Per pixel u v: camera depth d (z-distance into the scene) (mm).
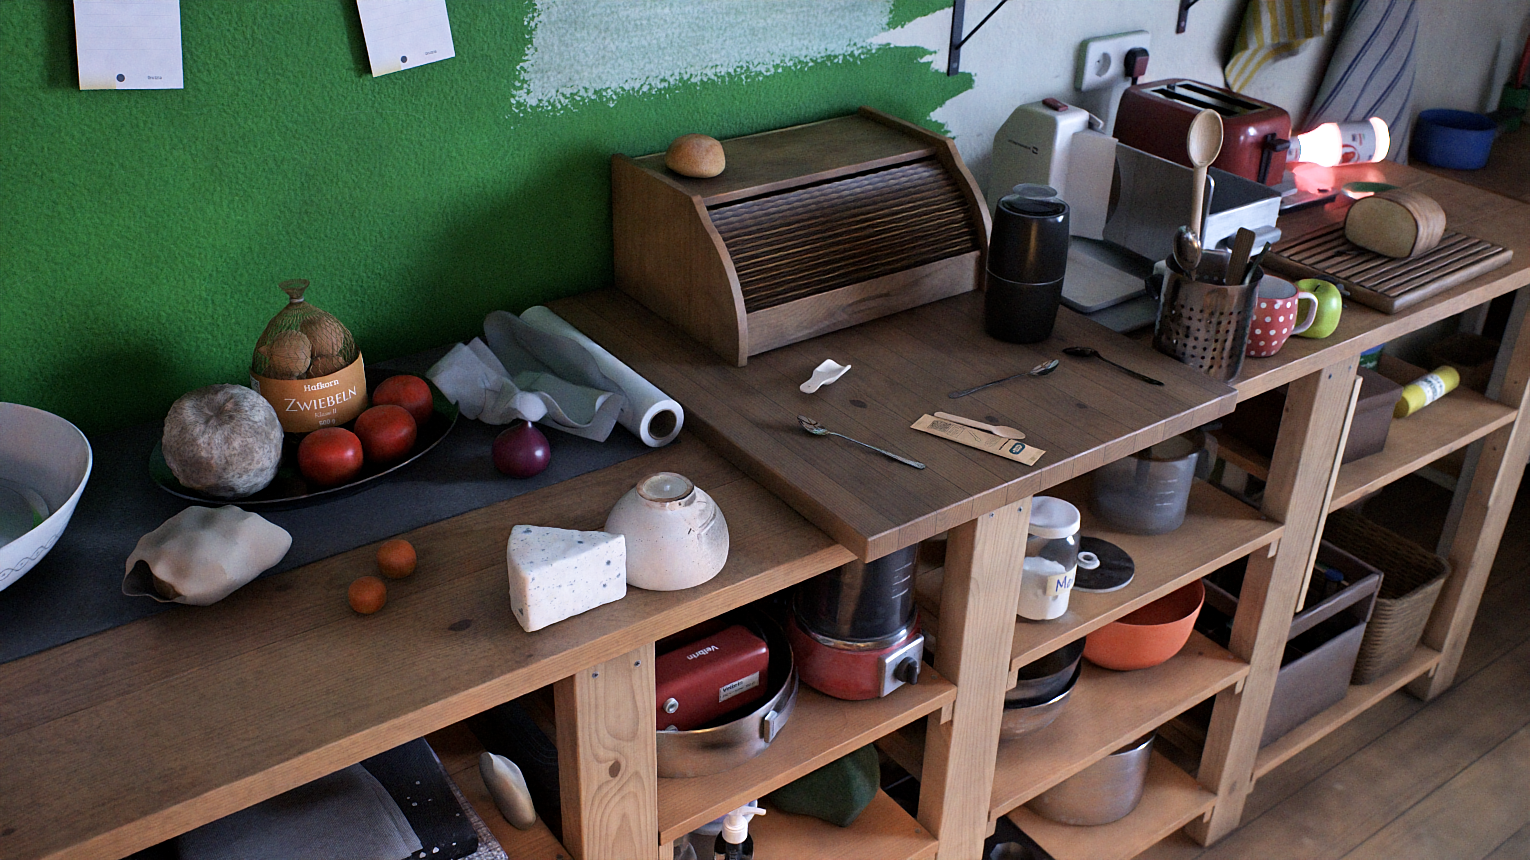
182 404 1429
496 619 1314
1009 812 2264
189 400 1434
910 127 1948
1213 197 2054
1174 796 2305
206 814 1117
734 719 1646
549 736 1687
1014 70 2207
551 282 1861
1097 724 2046
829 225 1779
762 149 1882
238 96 1522
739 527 1459
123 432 1586
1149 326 1914
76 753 1144
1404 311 1982
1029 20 2181
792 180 1789
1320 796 2484
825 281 1765
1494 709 2701
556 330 1716
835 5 1948
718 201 1733
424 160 1682
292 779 1153
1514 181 2778
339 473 1466
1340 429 2031
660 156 1846
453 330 1803
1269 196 1980
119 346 1559
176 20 1438
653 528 1344
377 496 1486
